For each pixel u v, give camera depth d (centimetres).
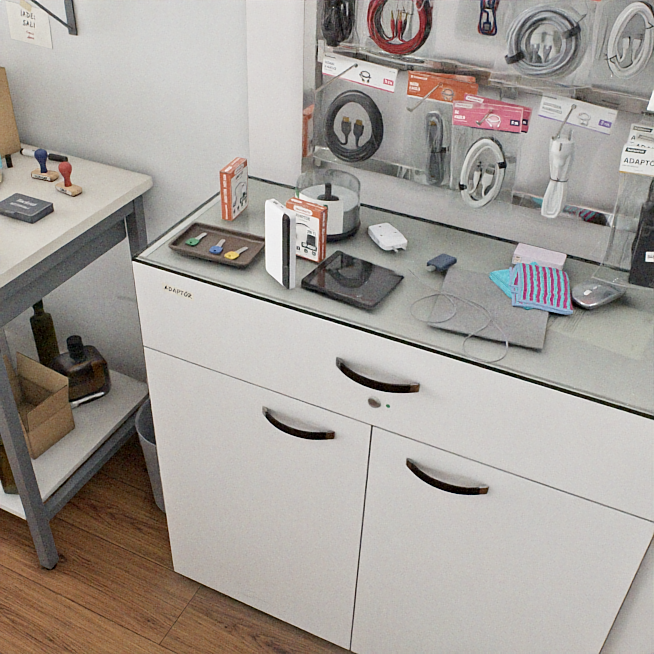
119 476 228.3
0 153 193.3
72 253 178.3
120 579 199.6
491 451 129.1
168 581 199.7
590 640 143.4
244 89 166.4
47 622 188.7
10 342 244.4
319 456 148.8
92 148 194.9
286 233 127.4
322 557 166.2
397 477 142.4
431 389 127.5
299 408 144.0
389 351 127.1
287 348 137.0
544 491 128.7
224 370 147.5
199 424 160.0
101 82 182.4
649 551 127.3
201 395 154.6
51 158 193.0
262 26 154.4
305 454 150.3
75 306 232.4
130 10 168.2
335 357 133.1
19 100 197.1
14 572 199.9
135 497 222.0
